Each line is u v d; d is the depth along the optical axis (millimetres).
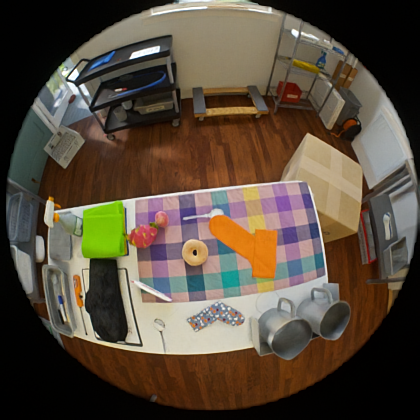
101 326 468
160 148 1624
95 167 1579
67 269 586
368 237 1305
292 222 654
